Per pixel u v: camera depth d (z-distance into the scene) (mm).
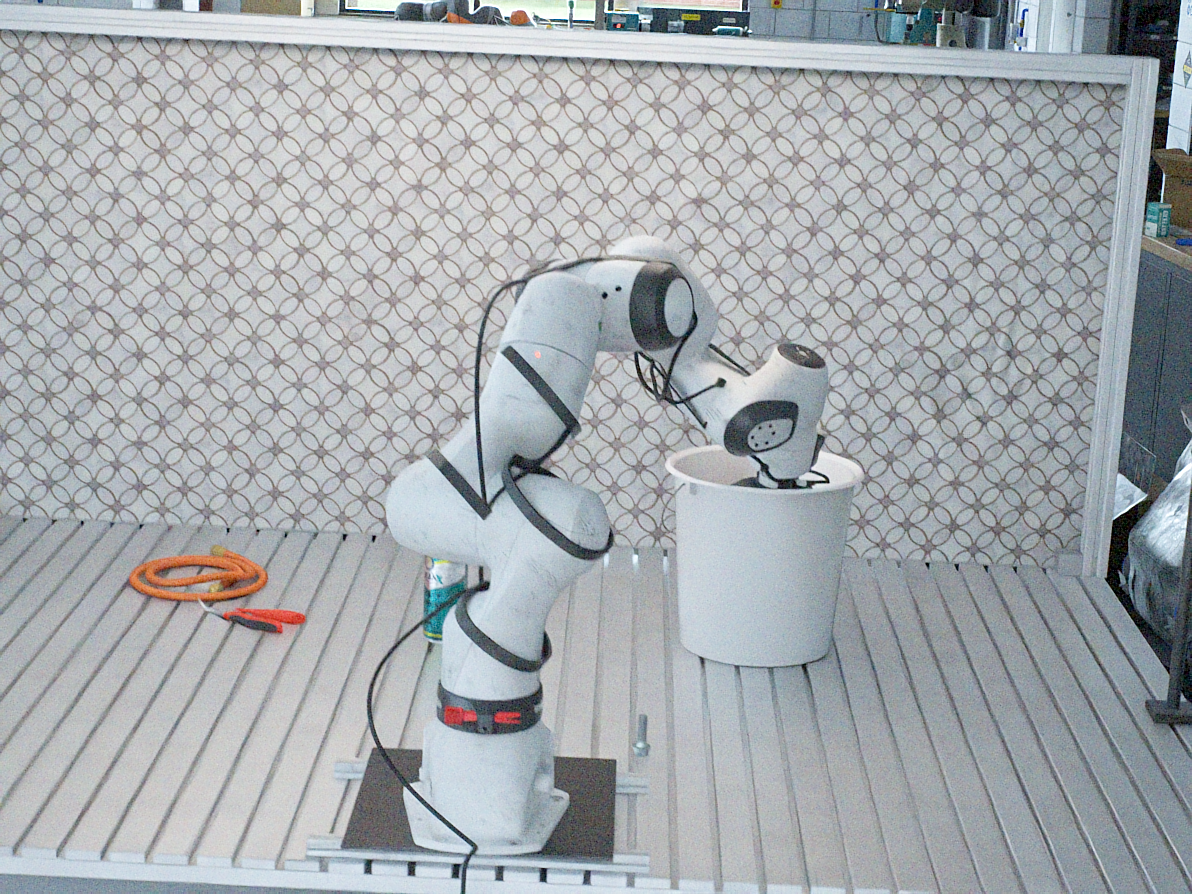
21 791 2639
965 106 3574
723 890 2489
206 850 2503
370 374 3688
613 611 3411
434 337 3673
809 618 3190
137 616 3312
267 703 2994
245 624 3259
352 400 3699
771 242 3629
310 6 16598
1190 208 7557
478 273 3647
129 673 3049
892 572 3682
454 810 2480
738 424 2984
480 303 3658
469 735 2521
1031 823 2688
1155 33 13112
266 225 3634
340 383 3692
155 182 3620
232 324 3672
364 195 3620
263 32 3525
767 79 3569
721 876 2515
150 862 2494
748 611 3165
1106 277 3635
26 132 3604
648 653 3228
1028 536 3737
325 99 3586
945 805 2730
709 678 3137
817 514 3140
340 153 3605
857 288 3644
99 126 3601
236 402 3702
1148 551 6238
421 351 3678
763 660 3186
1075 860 2588
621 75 3571
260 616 3290
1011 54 3516
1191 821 2749
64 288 3662
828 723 2986
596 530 2472
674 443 3708
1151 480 6403
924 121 3581
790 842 2600
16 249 3648
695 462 3317
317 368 3687
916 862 2562
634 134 3592
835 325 3659
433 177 3612
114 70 3580
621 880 2488
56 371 3694
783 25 16886
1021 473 3712
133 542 3645
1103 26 13010
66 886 2510
